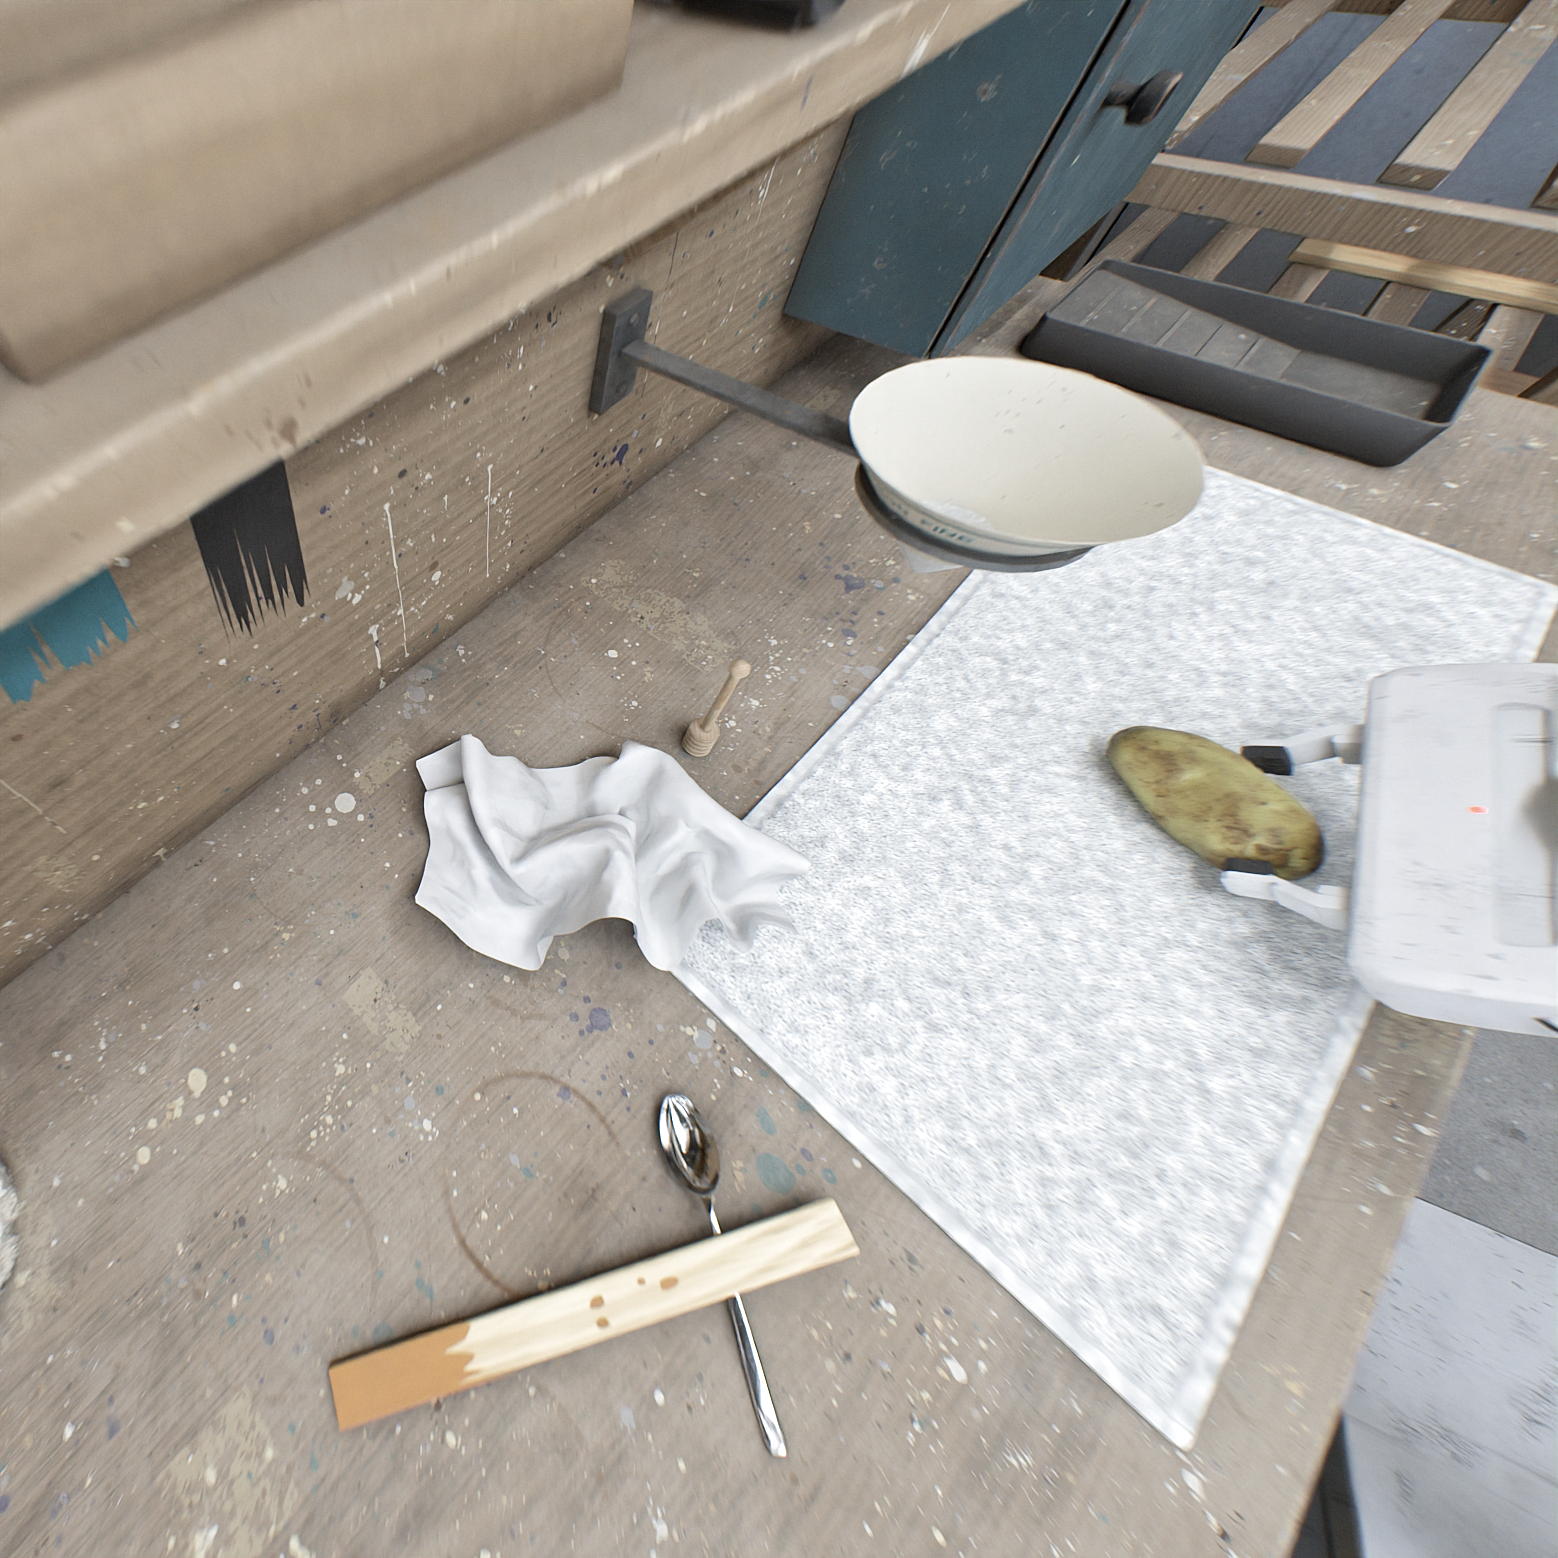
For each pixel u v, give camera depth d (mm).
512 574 622
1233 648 514
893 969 421
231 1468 335
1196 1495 296
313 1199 393
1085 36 435
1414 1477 337
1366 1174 347
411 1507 321
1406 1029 378
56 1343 370
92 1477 339
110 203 114
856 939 432
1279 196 702
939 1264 347
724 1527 307
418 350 140
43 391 122
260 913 491
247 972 469
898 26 186
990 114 487
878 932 433
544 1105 405
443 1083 418
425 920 475
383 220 145
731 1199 371
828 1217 348
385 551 476
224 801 528
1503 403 623
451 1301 361
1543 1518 326
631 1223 370
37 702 355
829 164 564
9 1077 449
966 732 502
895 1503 305
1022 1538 295
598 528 670
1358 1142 354
